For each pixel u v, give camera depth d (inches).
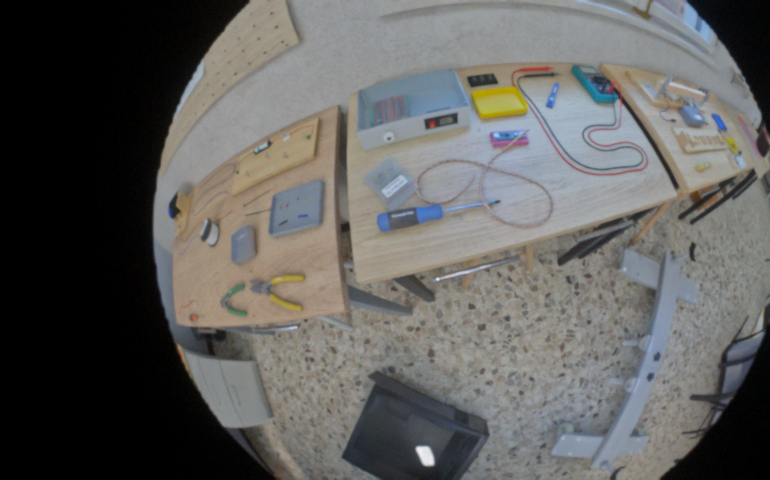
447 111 18.01
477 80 21.95
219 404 15.32
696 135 19.79
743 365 21.74
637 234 46.41
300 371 38.57
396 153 19.13
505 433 35.93
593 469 30.36
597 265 47.34
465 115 18.89
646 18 16.59
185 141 12.87
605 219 17.73
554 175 18.56
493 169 18.63
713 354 37.31
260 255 16.83
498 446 34.82
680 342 40.27
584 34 20.37
